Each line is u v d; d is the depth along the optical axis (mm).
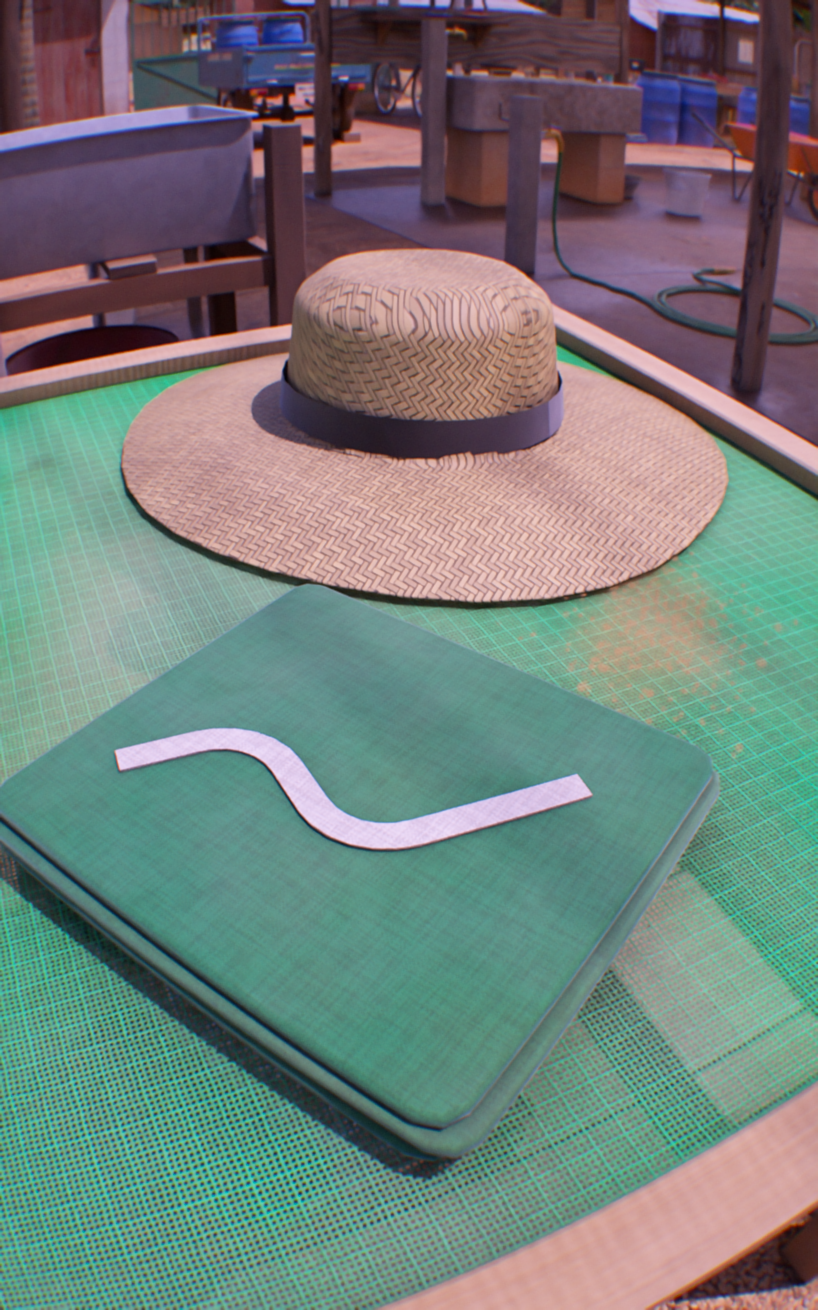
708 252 4317
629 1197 235
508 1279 216
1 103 4193
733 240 4643
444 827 339
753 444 666
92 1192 250
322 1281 231
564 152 5386
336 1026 274
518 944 299
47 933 332
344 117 7812
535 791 353
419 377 560
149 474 615
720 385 2721
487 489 563
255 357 822
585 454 607
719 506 603
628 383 783
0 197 1483
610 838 336
